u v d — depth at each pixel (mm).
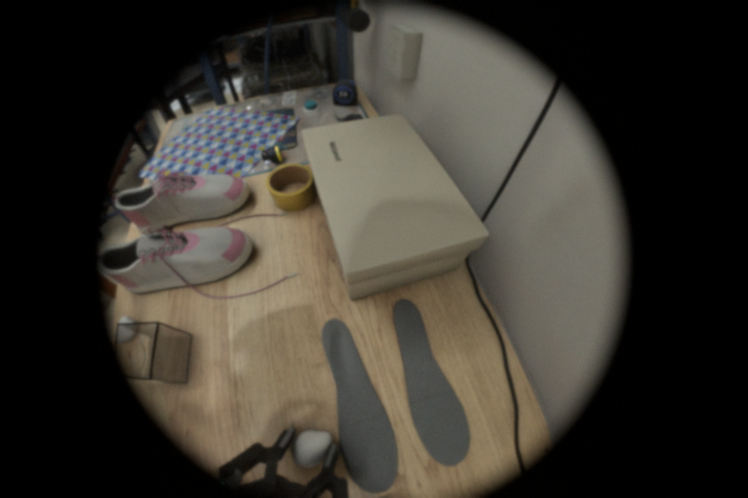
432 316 359
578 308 235
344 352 328
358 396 301
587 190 197
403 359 324
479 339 342
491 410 293
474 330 348
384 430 281
